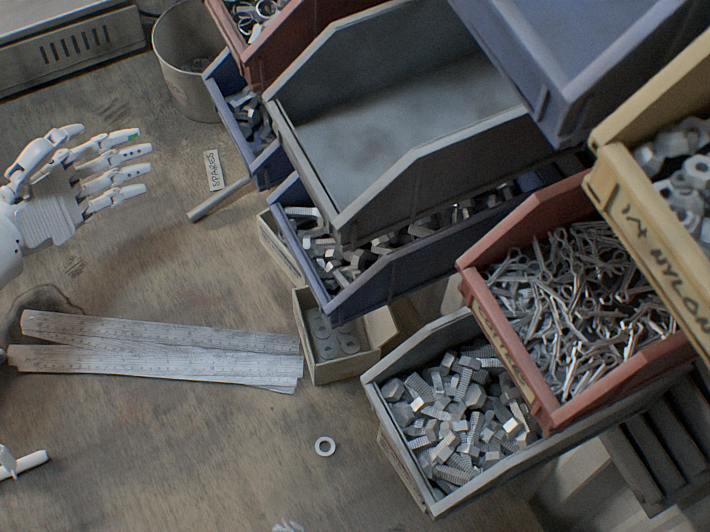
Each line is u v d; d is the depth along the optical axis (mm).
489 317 474
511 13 335
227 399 977
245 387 985
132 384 981
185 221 1081
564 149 556
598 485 834
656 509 693
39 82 1151
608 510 880
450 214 657
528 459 534
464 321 579
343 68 541
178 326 1013
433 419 587
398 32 537
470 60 589
